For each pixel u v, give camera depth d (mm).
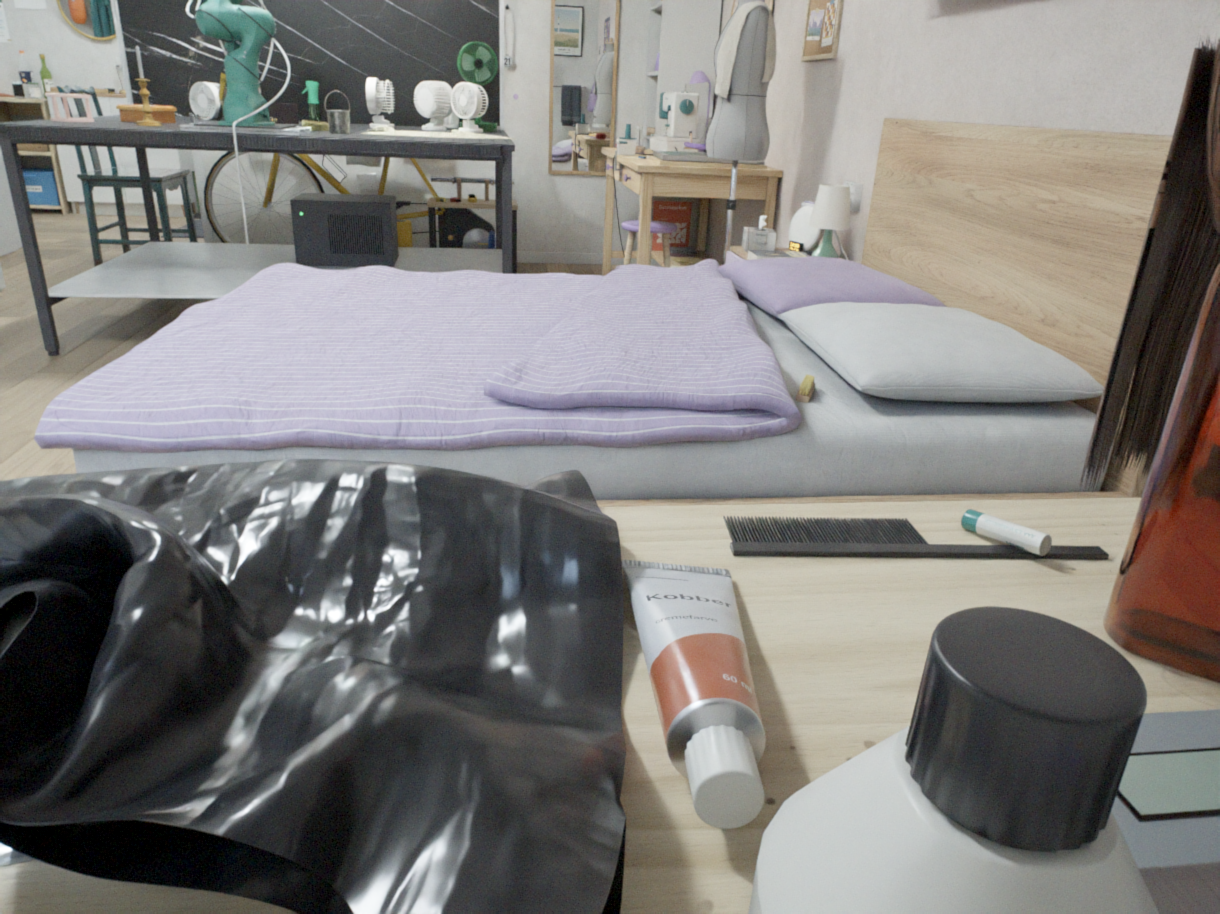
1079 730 85
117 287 3316
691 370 1649
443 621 328
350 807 214
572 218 5411
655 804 257
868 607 364
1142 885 96
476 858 197
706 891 229
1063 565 407
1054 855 92
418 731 227
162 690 255
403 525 362
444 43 4155
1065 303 1836
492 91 4270
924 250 2431
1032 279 1947
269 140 3018
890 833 99
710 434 1503
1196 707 312
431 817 212
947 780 94
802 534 419
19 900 217
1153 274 504
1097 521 453
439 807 213
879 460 1584
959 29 2330
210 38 4003
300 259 3862
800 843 111
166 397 1460
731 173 3434
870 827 102
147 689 251
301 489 374
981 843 93
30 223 3054
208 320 1959
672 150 4393
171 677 258
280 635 320
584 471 1512
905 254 2543
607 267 5033
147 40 3969
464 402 1510
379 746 224
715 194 3769
